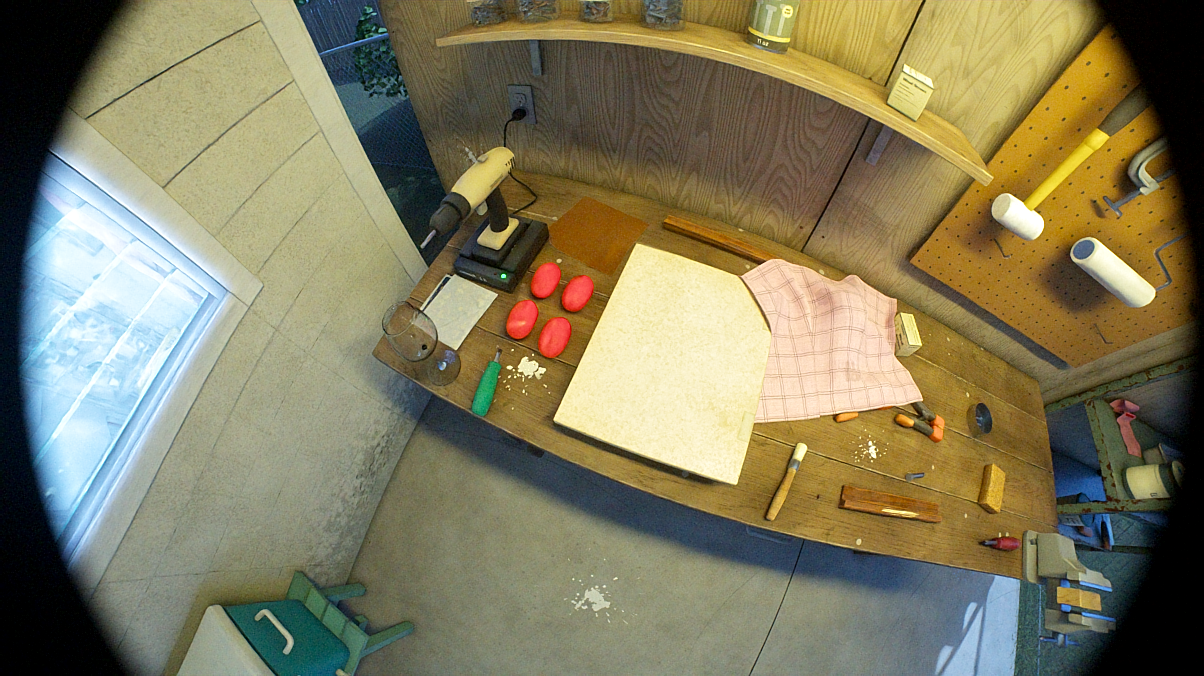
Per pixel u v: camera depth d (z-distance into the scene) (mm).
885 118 316
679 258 691
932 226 527
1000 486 451
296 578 725
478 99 750
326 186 679
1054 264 362
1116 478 354
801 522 509
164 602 335
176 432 397
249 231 507
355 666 615
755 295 637
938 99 334
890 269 683
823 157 562
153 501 343
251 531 611
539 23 429
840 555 1152
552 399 626
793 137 560
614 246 777
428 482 1345
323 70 496
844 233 682
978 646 773
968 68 267
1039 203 293
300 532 820
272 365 672
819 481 542
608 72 596
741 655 979
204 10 226
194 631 392
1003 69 235
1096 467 662
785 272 725
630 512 1311
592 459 577
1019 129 266
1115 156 189
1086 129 198
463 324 690
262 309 605
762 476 554
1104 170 210
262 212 525
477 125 834
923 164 442
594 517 1302
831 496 526
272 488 698
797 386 628
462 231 822
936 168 430
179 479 405
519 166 931
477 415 611
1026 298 456
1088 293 340
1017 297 471
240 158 419
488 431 1464
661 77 568
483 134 859
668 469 568
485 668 954
